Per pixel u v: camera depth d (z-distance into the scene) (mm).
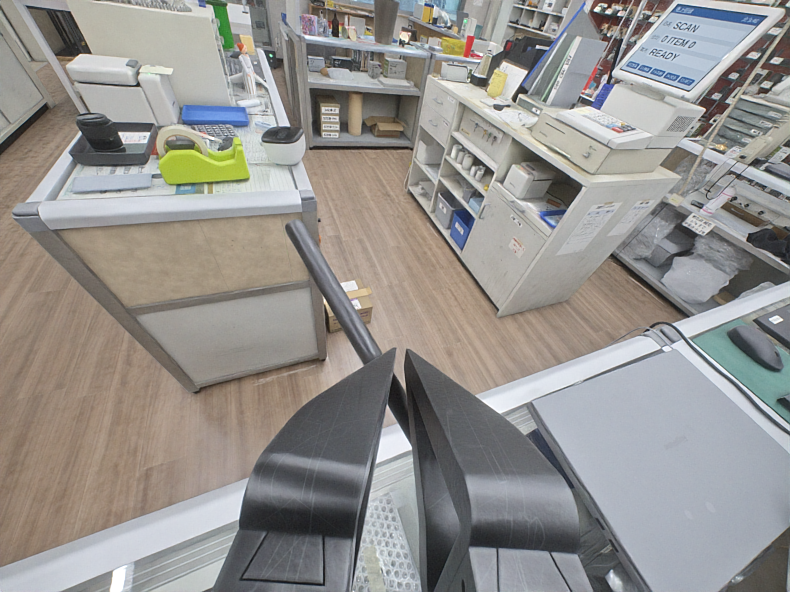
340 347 1500
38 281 1488
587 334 1836
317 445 54
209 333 1005
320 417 63
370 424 64
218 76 980
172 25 861
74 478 996
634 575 320
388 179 2840
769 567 505
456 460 55
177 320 910
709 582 316
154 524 296
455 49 3200
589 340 1804
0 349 1239
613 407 444
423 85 2933
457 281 1985
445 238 2284
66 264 657
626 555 328
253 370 1263
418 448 90
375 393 78
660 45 1097
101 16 802
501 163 1555
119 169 721
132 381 1235
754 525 362
